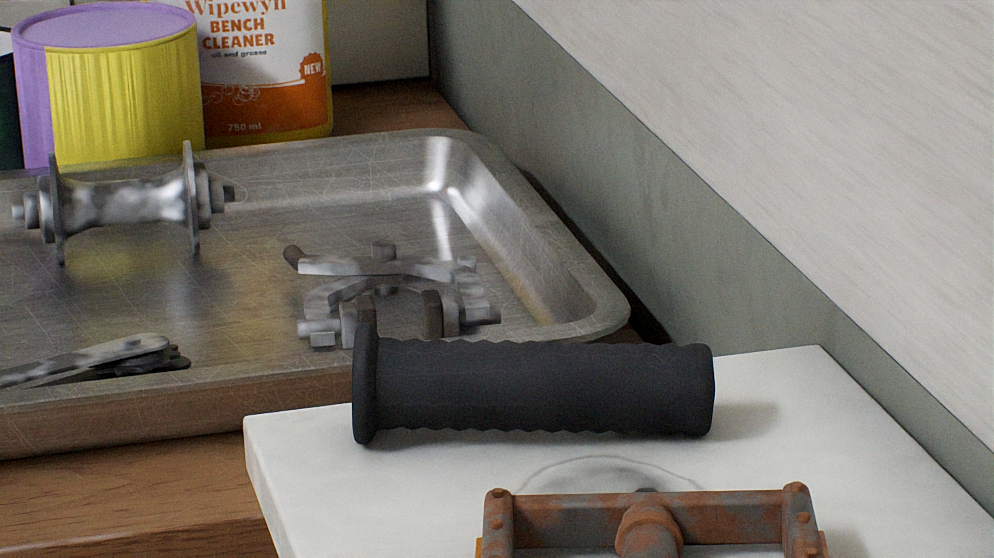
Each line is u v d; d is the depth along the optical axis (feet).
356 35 5.136
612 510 2.542
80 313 3.975
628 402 2.787
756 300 3.322
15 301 4.035
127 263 4.188
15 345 3.854
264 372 3.451
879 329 2.899
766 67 3.184
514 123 4.584
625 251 3.935
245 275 4.114
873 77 2.828
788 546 2.473
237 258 4.194
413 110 5.025
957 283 2.660
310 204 4.432
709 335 3.547
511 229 4.117
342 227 4.325
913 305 2.788
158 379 3.439
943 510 2.640
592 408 2.791
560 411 2.794
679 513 2.542
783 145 3.154
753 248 3.310
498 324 3.870
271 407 3.525
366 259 3.997
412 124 4.934
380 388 2.787
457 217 4.355
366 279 3.978
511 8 4.504
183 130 4.468
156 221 4.188
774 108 3.172
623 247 3.944
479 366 2.792
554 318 3.847
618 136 3.899
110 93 4.366
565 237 3.933
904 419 2.847
